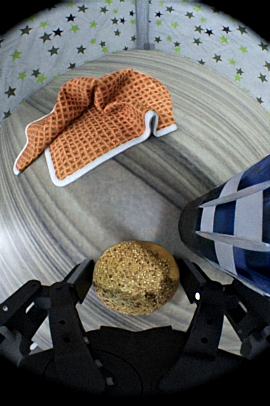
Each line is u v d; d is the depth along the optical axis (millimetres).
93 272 82
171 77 168
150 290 62
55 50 120
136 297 60
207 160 118
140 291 61
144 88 121
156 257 75
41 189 119
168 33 144
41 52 97
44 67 152
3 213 115
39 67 140
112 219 108
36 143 114
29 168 128
